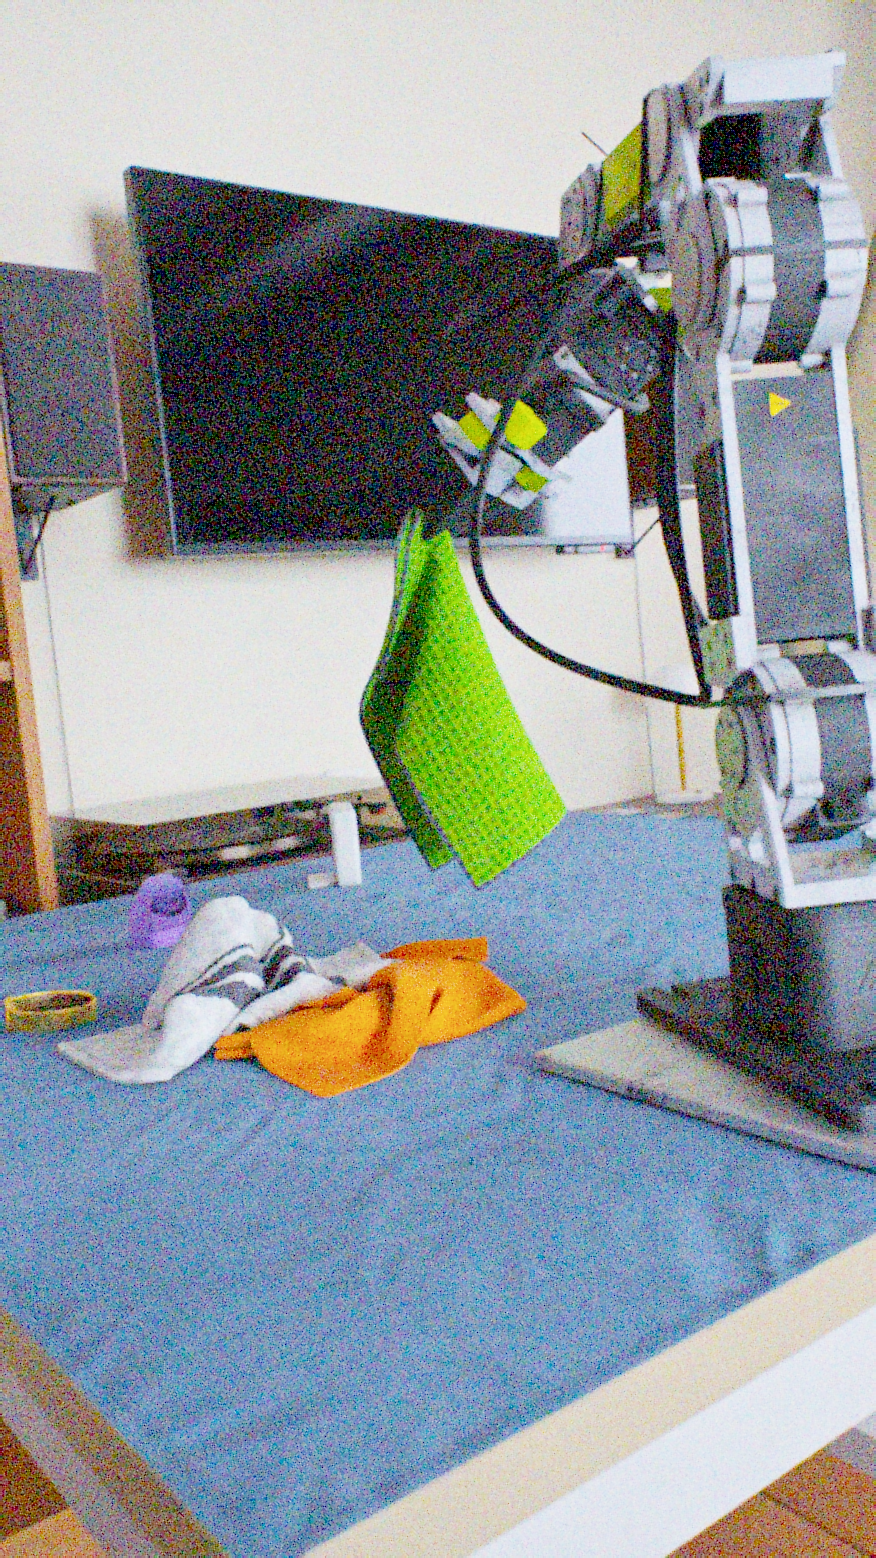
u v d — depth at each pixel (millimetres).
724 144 720
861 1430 1347
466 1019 724
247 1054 709
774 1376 428
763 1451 425
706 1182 497
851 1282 436
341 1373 387
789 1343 417
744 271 584
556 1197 496
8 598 1495
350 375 1925
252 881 1342
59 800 1844
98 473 1640
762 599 617
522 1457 350
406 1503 327
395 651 962
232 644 2009
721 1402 413
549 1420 356
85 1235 502
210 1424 367
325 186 2104
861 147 2973
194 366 1771
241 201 1813
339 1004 732
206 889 1318
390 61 2180
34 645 1820
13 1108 667
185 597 1960
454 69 2262
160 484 1760
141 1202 529
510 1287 429
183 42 1951
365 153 2151
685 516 2630
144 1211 520
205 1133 603
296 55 2070
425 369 2009
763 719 599
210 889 1316
